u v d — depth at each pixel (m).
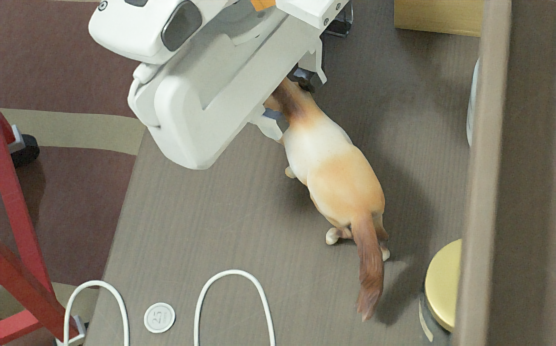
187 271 0.831
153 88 0.660
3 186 1.485
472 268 0.207
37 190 1.699
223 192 0.870
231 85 0.698
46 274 1.421
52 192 1.698
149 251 0.839
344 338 0.806
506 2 0.243
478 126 0.225
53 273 1.621
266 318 0.812
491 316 0.223
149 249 0.840
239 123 0.711
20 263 1.264
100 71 1.826
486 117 0.226
